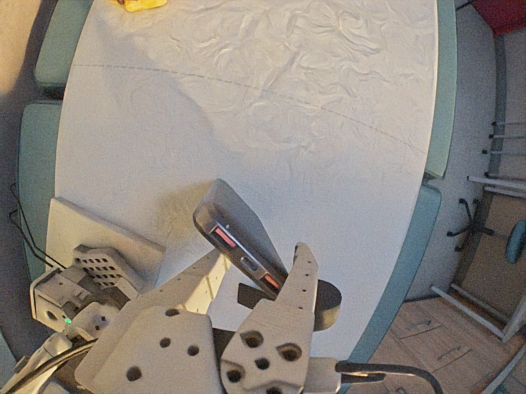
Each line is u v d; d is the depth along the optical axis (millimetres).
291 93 199
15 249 182
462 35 937
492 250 1144
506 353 587
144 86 171
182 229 210
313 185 225
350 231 247
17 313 172
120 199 191
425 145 243
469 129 1114
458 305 1074
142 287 190
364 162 230
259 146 205
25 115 144
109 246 182
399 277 289
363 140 224
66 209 165
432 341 790
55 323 117
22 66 138
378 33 197
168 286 77
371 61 204
